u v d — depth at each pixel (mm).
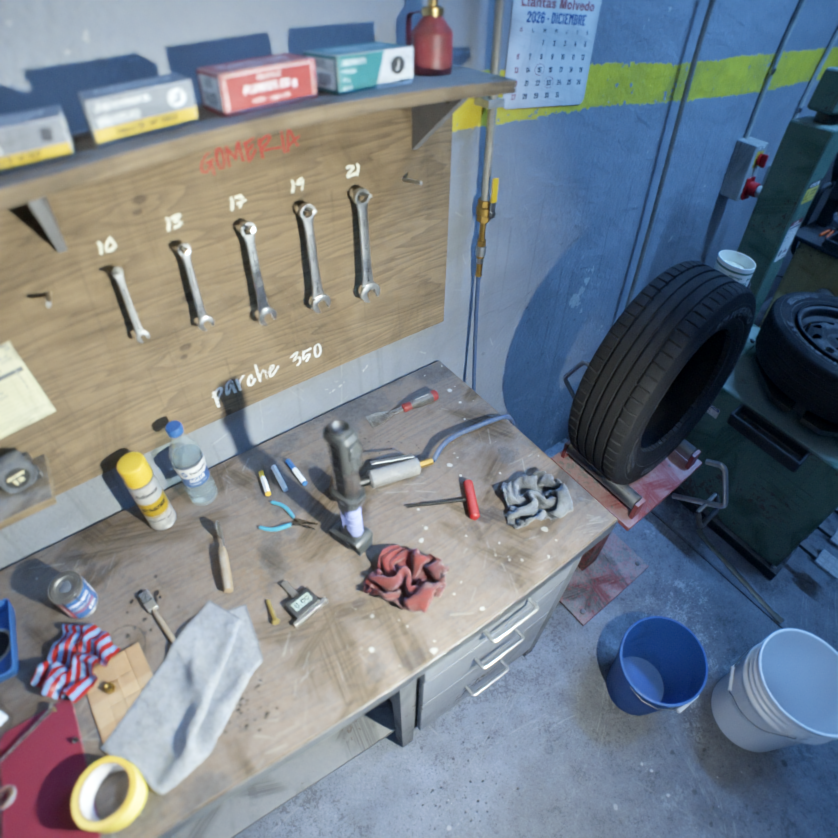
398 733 1424
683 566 1955
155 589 998
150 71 682
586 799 1388
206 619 953
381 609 984
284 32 757
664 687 1606
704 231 2105
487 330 1583
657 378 1052
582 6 1045
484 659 1286
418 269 1238
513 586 1016
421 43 812
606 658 1709
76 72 629
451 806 1389
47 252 727
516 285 1536
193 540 1085
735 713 1418
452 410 1366
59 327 807
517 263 1477
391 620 967
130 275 836
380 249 1135
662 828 1322
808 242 2157
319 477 1212
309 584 1019
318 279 1041
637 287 2014
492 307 1531
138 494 1003
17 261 706
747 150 1803
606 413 1157
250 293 1008
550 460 1246
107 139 594
